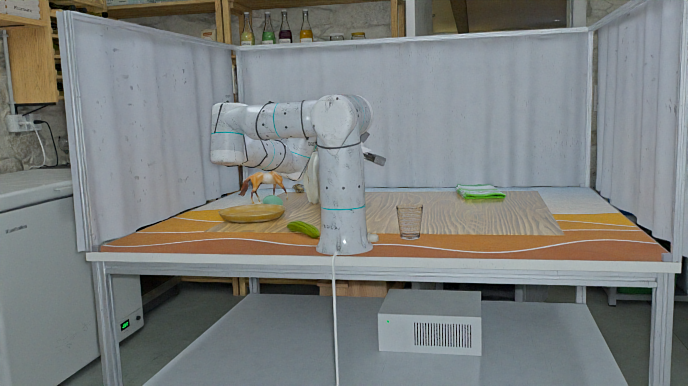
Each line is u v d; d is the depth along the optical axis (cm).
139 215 217.8
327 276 170.1
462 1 658.1
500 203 240.1
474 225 200.7
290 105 179.0
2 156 323.0
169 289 378.3
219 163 190.6
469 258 160.6
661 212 173.7
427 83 285.3
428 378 209.7
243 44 369.8
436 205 240.6
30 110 343.5
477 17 892.0
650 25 184.2
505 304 281.4
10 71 325.7
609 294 341.9
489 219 209.6
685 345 287.1
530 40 273.4
